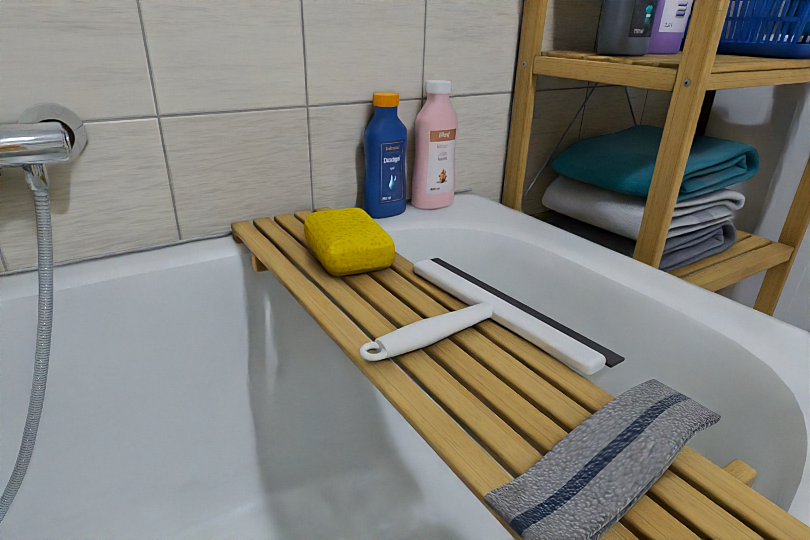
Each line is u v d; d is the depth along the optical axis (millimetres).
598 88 1060
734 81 706
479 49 870
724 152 909
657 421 367
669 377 605
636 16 784
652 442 348
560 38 955
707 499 325
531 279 767
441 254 827
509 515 299
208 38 650
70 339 633
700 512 316
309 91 744
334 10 719
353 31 744
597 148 946
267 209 780
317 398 847
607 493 310
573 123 1060
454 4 813
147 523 752
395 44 786
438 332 464
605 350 456
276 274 598
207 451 779
